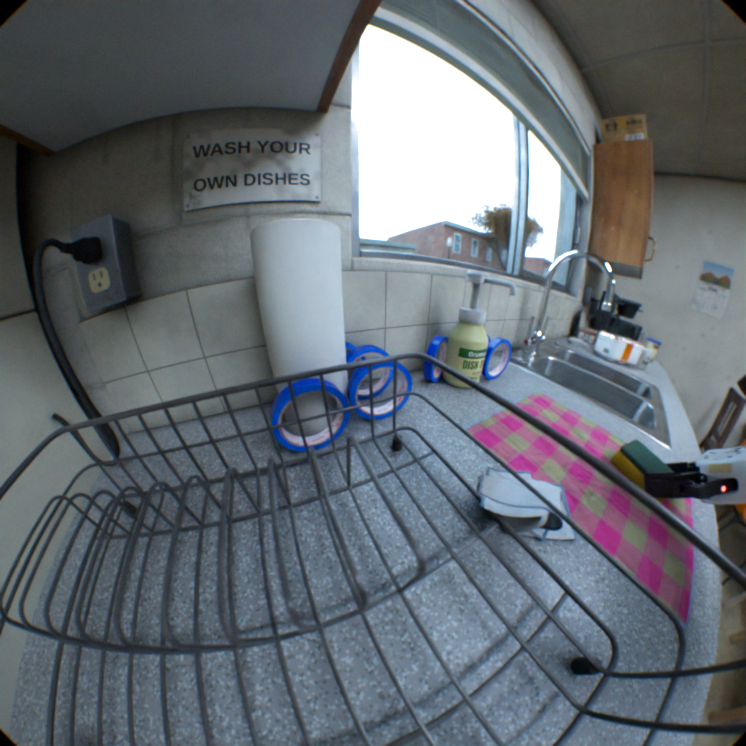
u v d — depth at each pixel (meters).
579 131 0.332
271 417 0.200
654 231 0.654
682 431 0.179
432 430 0.281
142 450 0.202
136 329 0.185
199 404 0.277
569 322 0.864
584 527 0.121
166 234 0.165
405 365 0.440
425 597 0.104
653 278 0.811
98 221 0.085
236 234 0.213
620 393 0.366
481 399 0.350
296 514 0.167
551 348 0.658
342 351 0.248
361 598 0.057
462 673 0.051
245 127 0.138
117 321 0.165
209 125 0.115
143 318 0.186
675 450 0.151
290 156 0.184
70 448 0.113
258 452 0.236
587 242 0.670
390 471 0.197
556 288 0.767
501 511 0.136
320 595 0.105
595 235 0.630
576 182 0.463
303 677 0.051
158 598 0.066
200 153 0.130
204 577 0.097
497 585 0.102
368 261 0.315
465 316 0.336
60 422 0.102
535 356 0.563
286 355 0.207
